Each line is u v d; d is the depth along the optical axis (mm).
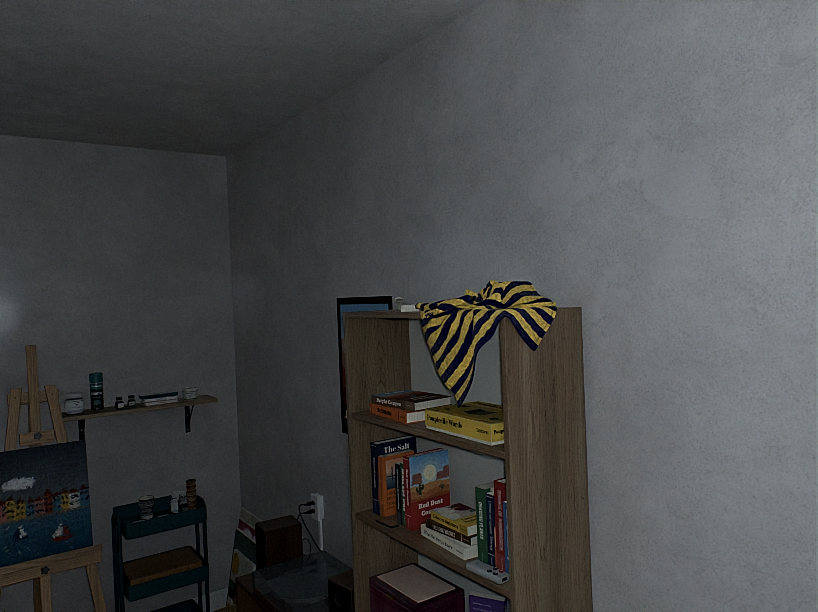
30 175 3336
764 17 1307
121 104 2849
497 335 1947
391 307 2479
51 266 3385
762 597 1355
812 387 1259
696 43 1427
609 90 1620
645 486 1578
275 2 1932
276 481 3480
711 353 1426
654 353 1543
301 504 2996
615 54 1602
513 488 1547
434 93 2208
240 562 3662
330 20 2071
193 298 3807
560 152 1759
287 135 3197
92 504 3481
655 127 1518
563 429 1652
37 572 2862
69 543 2949
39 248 3354
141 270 3641
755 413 1352
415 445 2247
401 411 1980
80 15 1970
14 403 2970
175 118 3093
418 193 2307
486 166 2006
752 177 1338
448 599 2019
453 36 2114
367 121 2573
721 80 1384
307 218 3049
